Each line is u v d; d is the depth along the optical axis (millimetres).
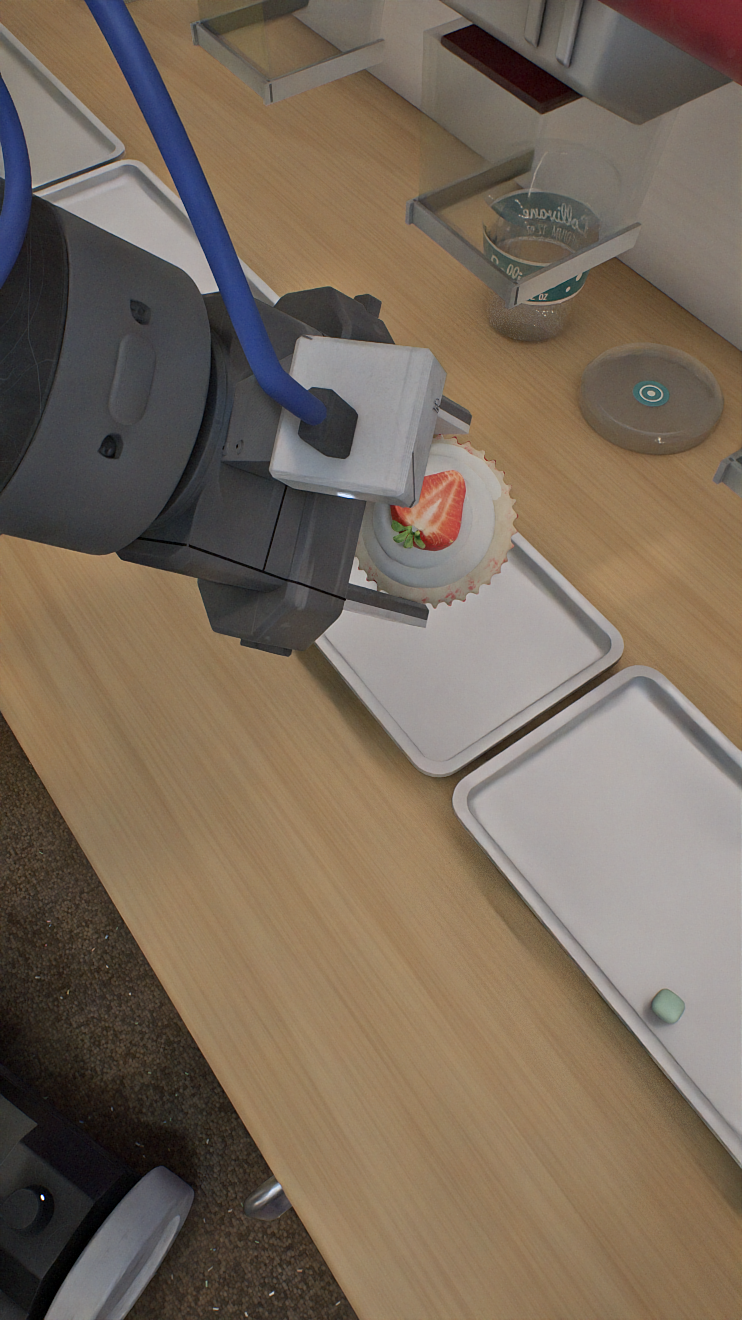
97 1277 963
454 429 373
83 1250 978
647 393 647
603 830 489
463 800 484
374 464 228
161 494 258
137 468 249
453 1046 439
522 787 501
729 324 677
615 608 566
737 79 148
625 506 606
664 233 684
